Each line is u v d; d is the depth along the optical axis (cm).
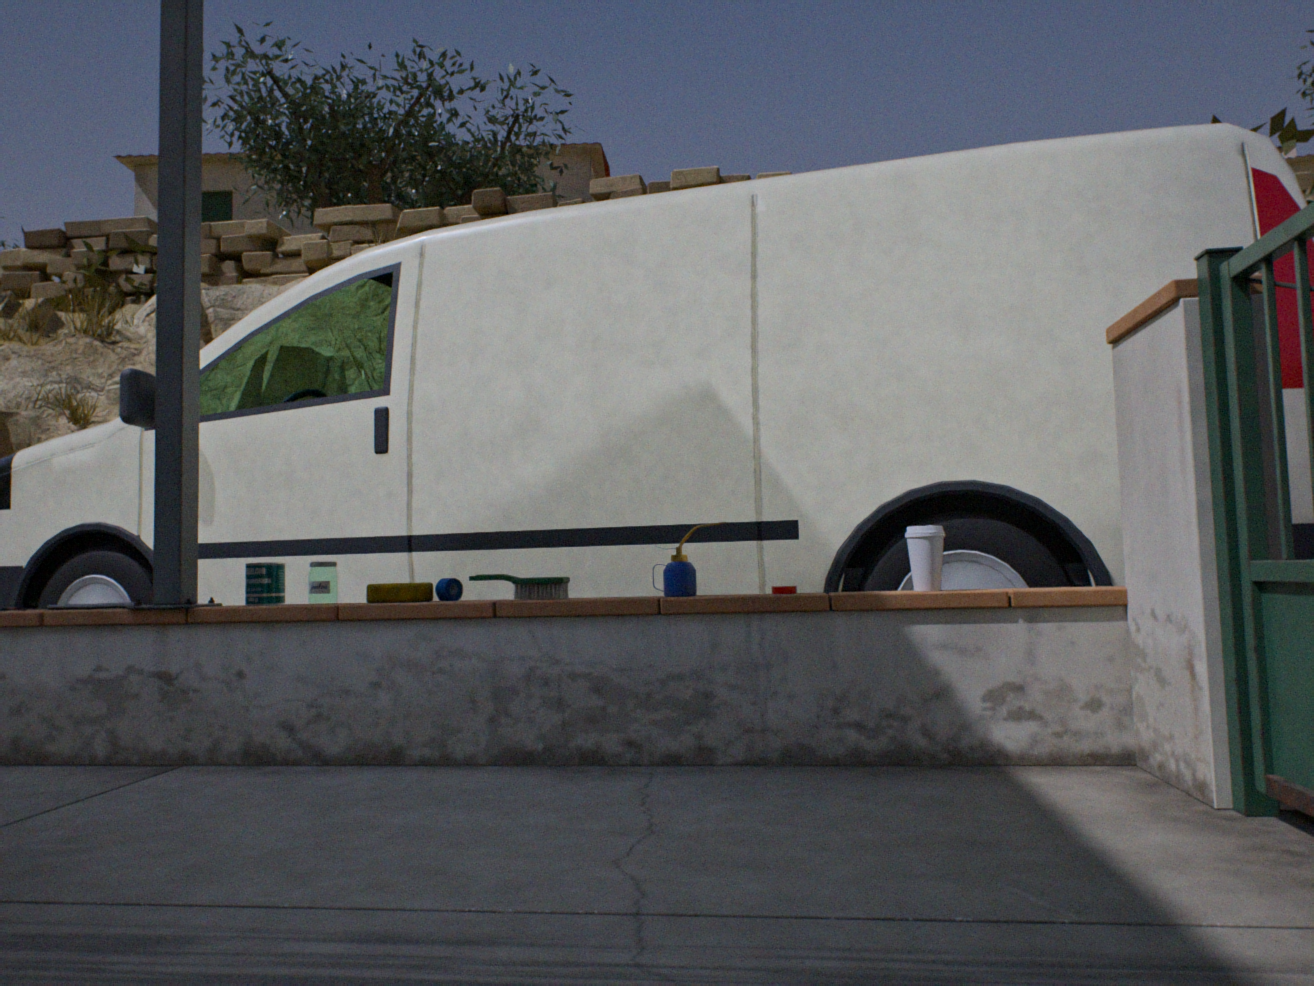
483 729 238.7
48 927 132.9
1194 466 184.1
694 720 232.3
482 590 323.6
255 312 363.5
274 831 180.9
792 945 120.1
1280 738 166.5
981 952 116.4
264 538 347.4
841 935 122.9
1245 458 173.2
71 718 252.8
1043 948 117.2
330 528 339.9
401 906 137.9
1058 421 274.0
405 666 242.3
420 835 175.5
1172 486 193.6
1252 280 172.7
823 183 308.7
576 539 313.3
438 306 339.8
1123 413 219.4
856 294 296.3
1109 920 125.8
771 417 297.7
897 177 301.8
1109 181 282.0
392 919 132.7
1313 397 152.7
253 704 246.7
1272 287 164.6
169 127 262.2
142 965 118.9
